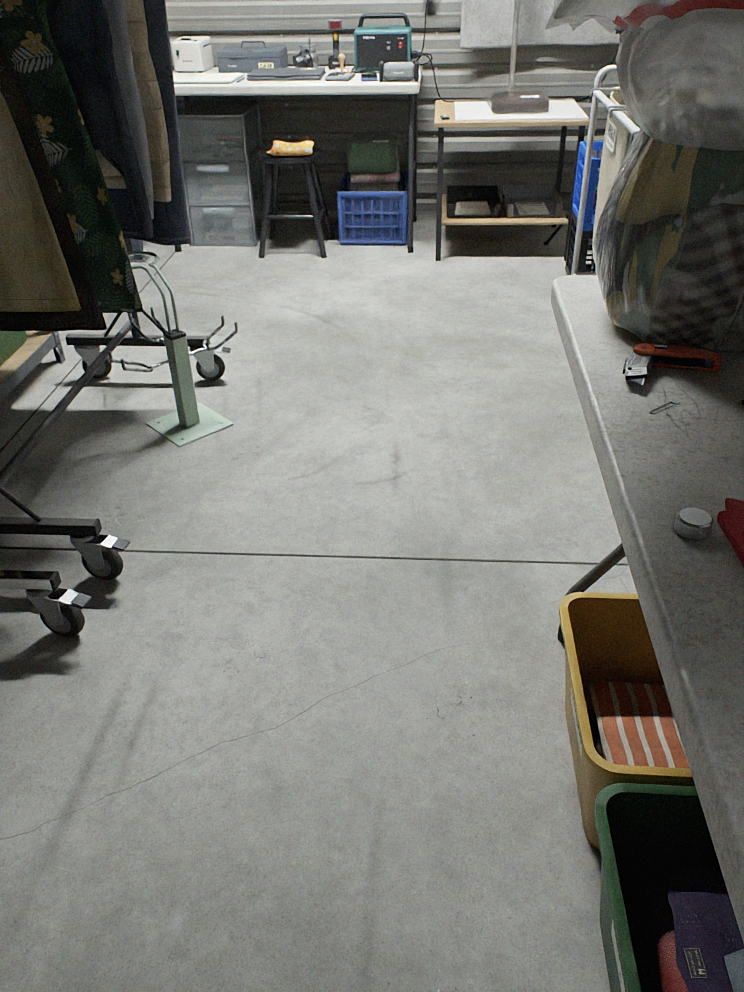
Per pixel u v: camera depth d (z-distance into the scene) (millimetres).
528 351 2977
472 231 4227
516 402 2649
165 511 2172
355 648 1734
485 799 1424
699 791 614
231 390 2761
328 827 1384
